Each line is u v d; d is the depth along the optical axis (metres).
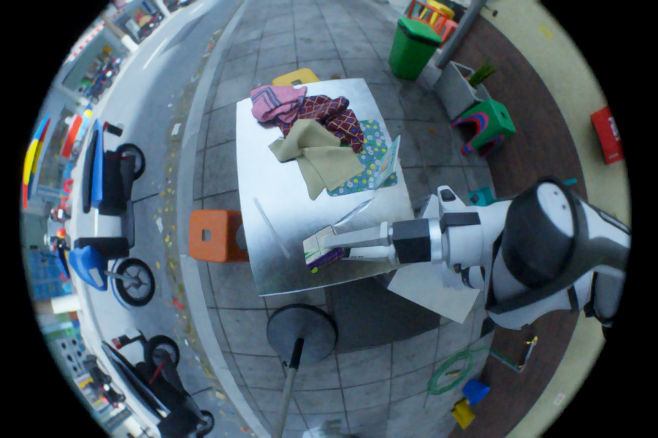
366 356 0.967
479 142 0.873
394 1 1.271
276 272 0.481
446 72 0.900
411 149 1.087
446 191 0.232
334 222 0.493
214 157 1.085
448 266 0.198
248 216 0.495
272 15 1.300
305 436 0.855
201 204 1.056
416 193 1.060
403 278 0.553
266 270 0.482
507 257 0.091
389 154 0.403
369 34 1.225
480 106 0.745
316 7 1.318
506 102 0.650
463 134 1.107
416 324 0.984
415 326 0.983
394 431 0.847
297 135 0.443
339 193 0.497
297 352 0.750
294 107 0.496
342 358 0.966
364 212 0.495
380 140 0.512
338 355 0.969
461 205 0.196
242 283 1.013
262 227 0.492
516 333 0.670
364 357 0.966
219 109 1.124
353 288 1.011
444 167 1.078
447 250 0.194
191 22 1.626
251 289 1.010
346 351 0.972
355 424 0.880
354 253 0.315
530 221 0.066
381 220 0.494
